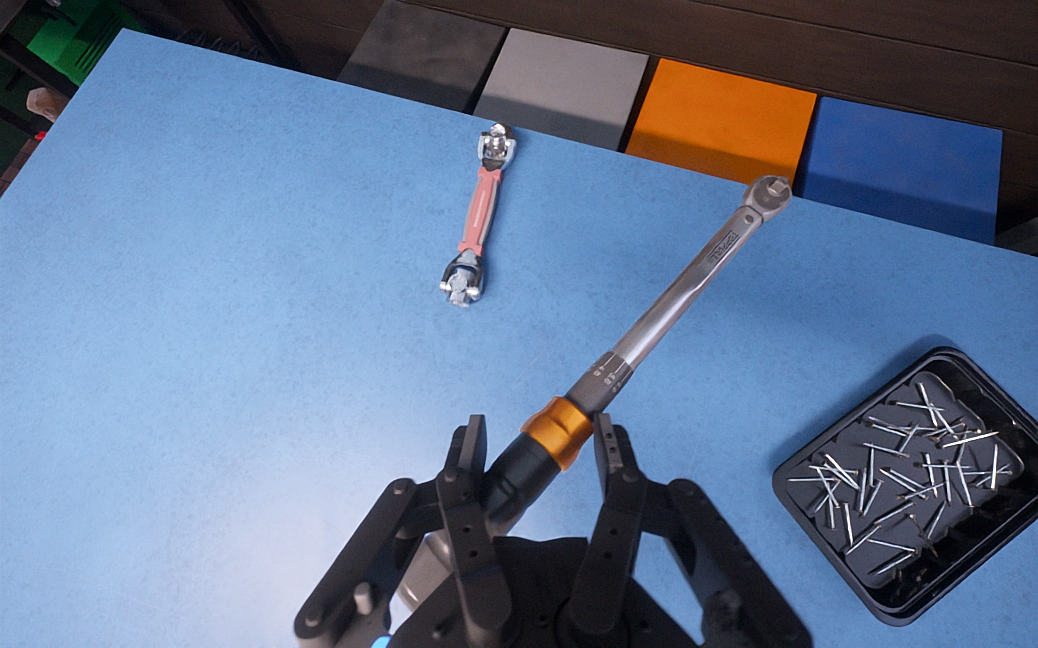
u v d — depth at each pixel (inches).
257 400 20.66
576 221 21.64
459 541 5.16
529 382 19.70
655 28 37.55
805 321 19.30
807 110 35.12
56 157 25.91
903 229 20.00
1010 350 18.20
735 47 36.54
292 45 58.11
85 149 25.87
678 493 5.91
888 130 33.99
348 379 20.53
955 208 31.82
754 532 17.27
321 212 23.16
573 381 19.53
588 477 18.39
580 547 5.28
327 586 4.93
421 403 19.90
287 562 18.58
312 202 23.38
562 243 21.39
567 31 40.96
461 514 5.54
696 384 19.00
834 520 17.09
